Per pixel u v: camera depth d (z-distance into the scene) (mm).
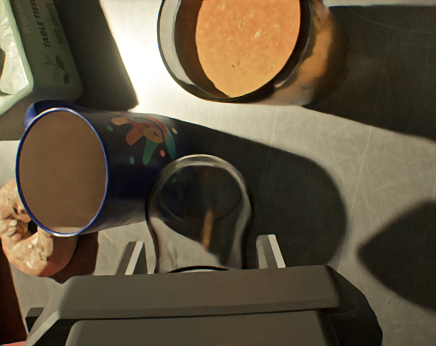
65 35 439
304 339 149
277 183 364
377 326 168
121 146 318
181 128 393
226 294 169
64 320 162
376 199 333
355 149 338
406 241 325
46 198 356
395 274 329
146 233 417
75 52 442
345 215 343
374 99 331
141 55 411
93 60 433
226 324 158
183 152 377
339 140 343
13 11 393
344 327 165
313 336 150
